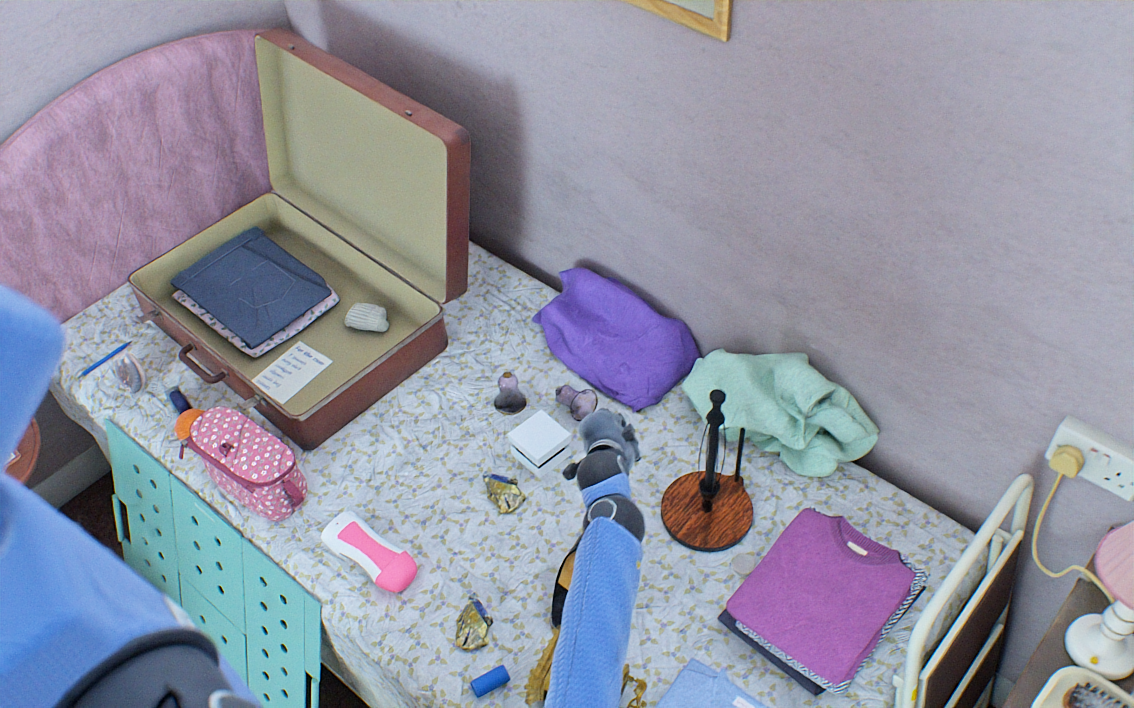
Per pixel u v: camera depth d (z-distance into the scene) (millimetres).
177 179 2530
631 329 2308
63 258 2393
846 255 1876
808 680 1799
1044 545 1974
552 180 2322
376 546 1979
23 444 2240
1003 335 1748
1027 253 1624
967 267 1716
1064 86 1430
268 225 2628
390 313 2440
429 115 2104
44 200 2292
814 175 1816
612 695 1338
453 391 2286
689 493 2067
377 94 2152
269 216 2615
